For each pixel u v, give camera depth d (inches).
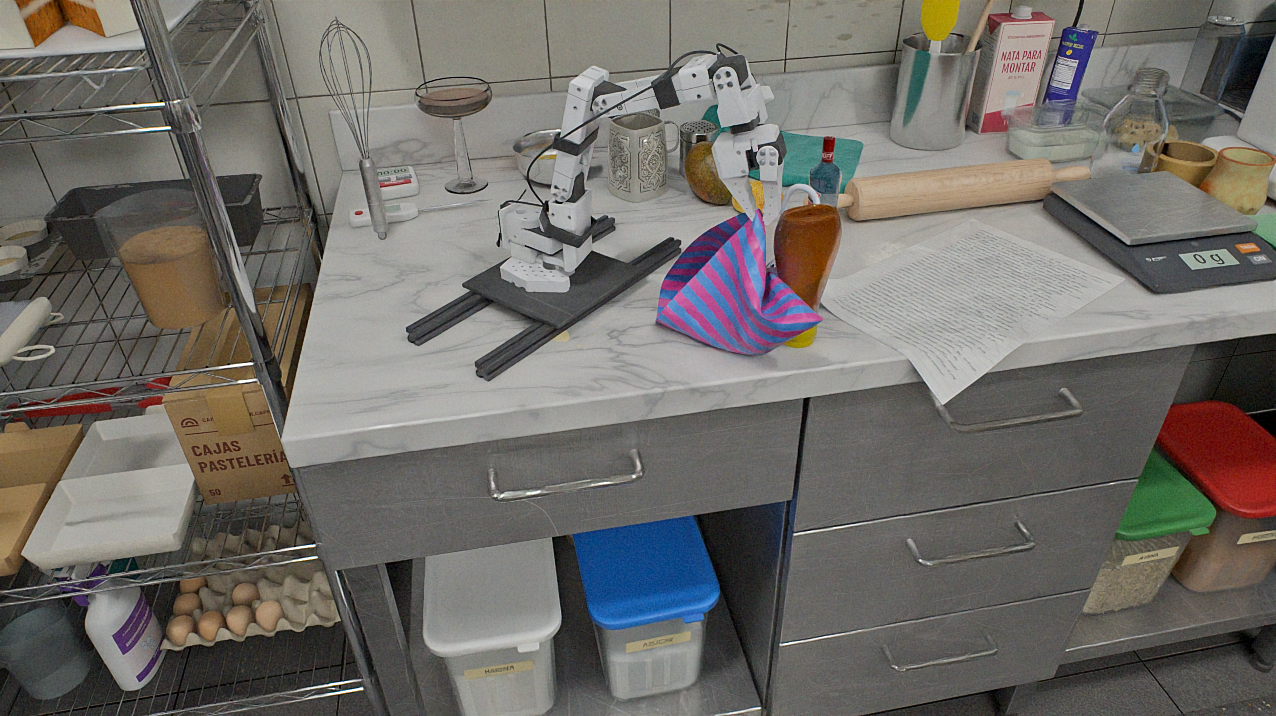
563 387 36.06
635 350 38.17
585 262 42.71
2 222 53.80
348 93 53.36
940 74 53.22
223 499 50.63
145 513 50.27
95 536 48.86
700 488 40.17
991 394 40.26
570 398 35.44
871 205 46.73
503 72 54.35
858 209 46.94
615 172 50.54
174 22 39.33
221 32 50.07
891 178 47.12
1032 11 58.68
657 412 36.44
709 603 48.57
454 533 38.85
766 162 33.69
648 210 49.75
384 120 53.95
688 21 54.72
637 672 51.75
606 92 34.82
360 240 47.42
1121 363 40.72
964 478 43.29
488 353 36.82
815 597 46.54
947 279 42.60
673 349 38.18
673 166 54.93
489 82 54.59
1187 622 57.53
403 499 37.15
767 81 57.20
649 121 50.68
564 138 36.04
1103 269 43.13
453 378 36.74
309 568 62.25
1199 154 51.11
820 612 47.39
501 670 48.96
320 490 36.02
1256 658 63.27
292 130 52.05
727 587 59.64
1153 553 54.59
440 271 44.39
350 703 62.65
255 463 49.55
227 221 37.11
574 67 55.00
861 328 39.19
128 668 53.67
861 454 40.91
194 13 41.75
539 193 51.99
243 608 57.30
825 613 47.52
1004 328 38.94
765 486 40.91
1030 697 58.49
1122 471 45.35
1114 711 60.87
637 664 51.25
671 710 53.05
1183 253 42.02
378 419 34.58
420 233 47.97
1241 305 40.14
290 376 48.36
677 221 48.52
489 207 50.53
